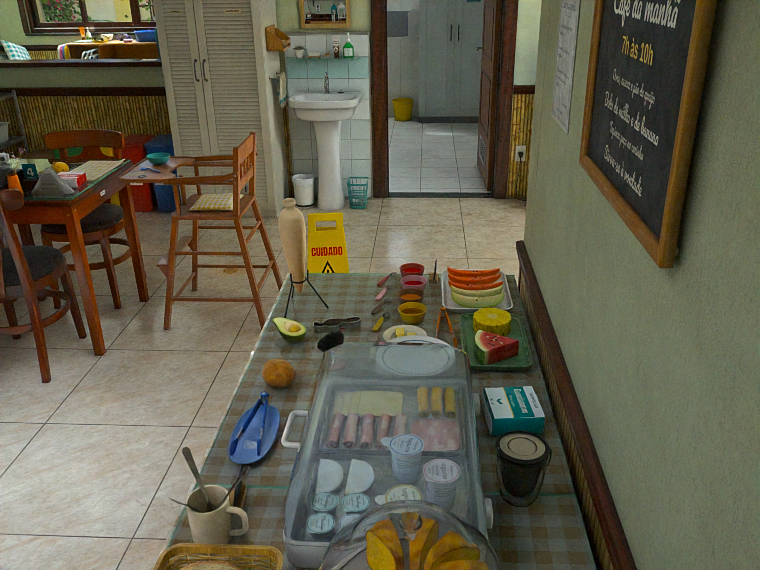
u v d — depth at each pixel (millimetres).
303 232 1864
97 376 3151
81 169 3386
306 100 5090
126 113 5357
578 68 1451
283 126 5288
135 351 3353
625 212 1010
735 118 711
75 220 3039
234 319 3645
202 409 2904
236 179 3260
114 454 2642
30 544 2233
